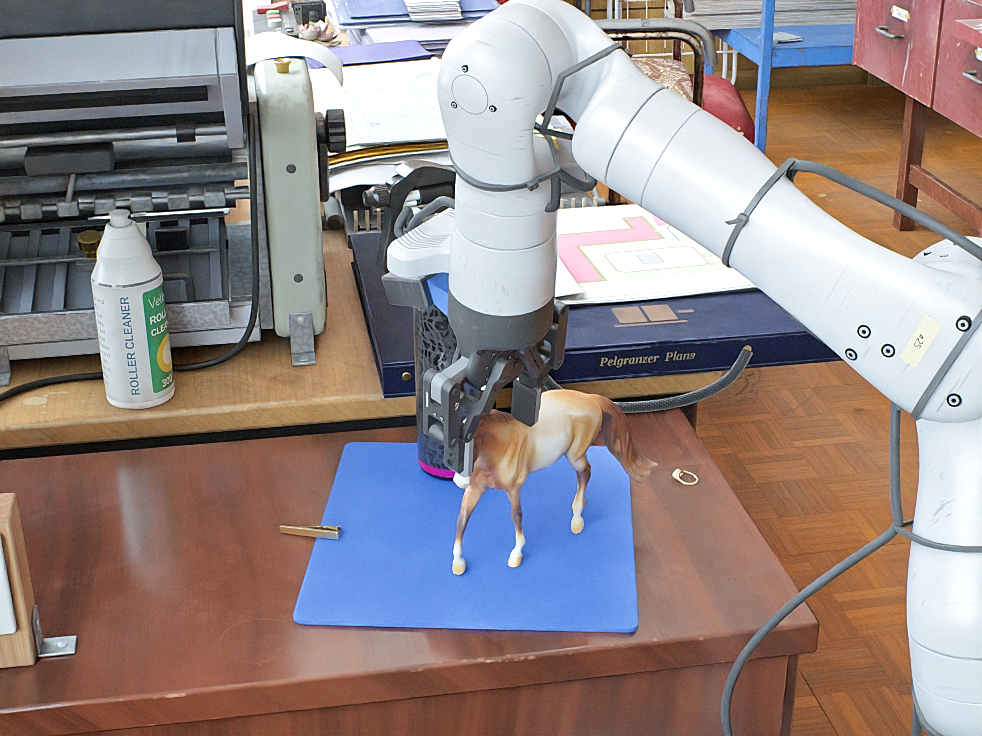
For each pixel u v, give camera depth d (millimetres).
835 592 2407
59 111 1369
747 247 853
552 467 1358
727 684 1008
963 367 805
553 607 1151
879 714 2118
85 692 1063
